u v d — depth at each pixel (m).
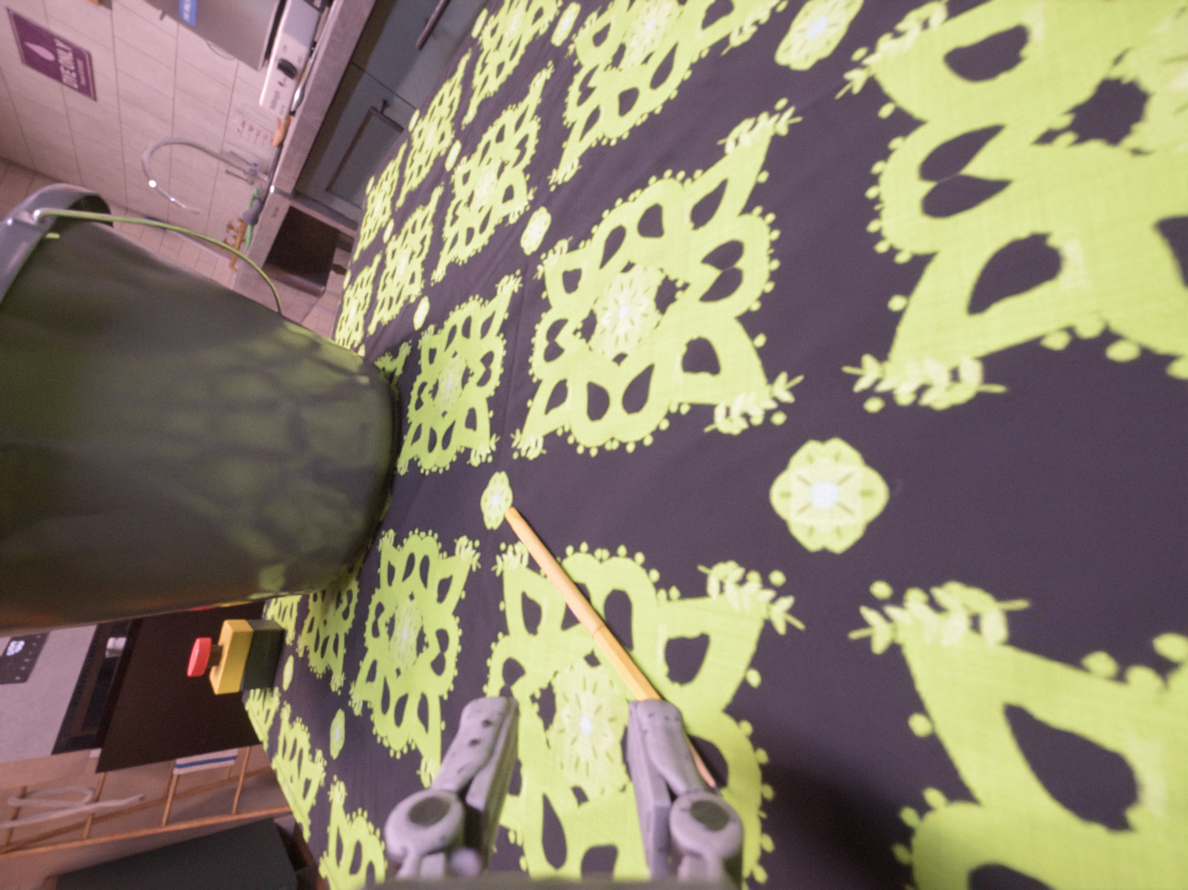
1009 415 0.115
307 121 0.987
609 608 0.196
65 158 1.999
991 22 0.139
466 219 0.426
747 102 0.204
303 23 0.992
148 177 1.680
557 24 0.376
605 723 0.184
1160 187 0.105
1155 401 0.098
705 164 0.214
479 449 0.309
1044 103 0.125
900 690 0.119
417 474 0.375
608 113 0.287
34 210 0.255
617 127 0.276
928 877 0.107
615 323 0.236
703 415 0.183
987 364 0.121
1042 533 0.106
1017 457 0.112
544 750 0.204
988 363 0.121
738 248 0.189
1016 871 0.098
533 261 0.314
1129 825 0.089
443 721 0.267
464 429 0.332
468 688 0.257
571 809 0.186
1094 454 0.103
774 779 0.135
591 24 0.331
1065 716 0.098
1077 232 0.114
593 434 0.228
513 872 0.201
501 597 0.254
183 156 1.927
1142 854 0.087
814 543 0.142
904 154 0.149
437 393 0.383
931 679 0.115
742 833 0.077
